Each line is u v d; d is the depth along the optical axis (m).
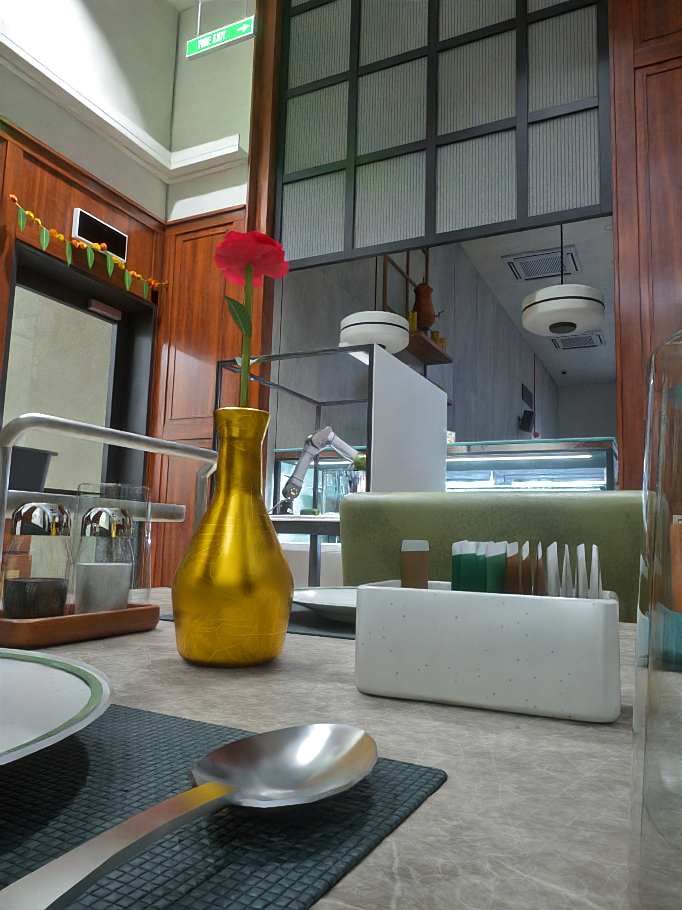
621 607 0.787
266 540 0.339
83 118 3.551
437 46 3.612
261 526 0.341
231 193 3.963
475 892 0.124
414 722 0.238
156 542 3.878
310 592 0.581
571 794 0.174
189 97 4.218
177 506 1.191
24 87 3.269
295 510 4.111
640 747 0.216
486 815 0.159
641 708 0.269
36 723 0.168
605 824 0.156
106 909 0.112
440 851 0.139
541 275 8.331
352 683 0.299
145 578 3.874
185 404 3.916
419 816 0.157
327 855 0.133
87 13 3.646
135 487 3.930
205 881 0.122
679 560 1.830
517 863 0.135
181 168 4.040
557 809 0.164
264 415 0.353
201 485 1.222
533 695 0.250
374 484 2.361
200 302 3.962
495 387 9.028
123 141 3.780
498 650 0.256
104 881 0.120
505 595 0.259
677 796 0.175
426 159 3.553
